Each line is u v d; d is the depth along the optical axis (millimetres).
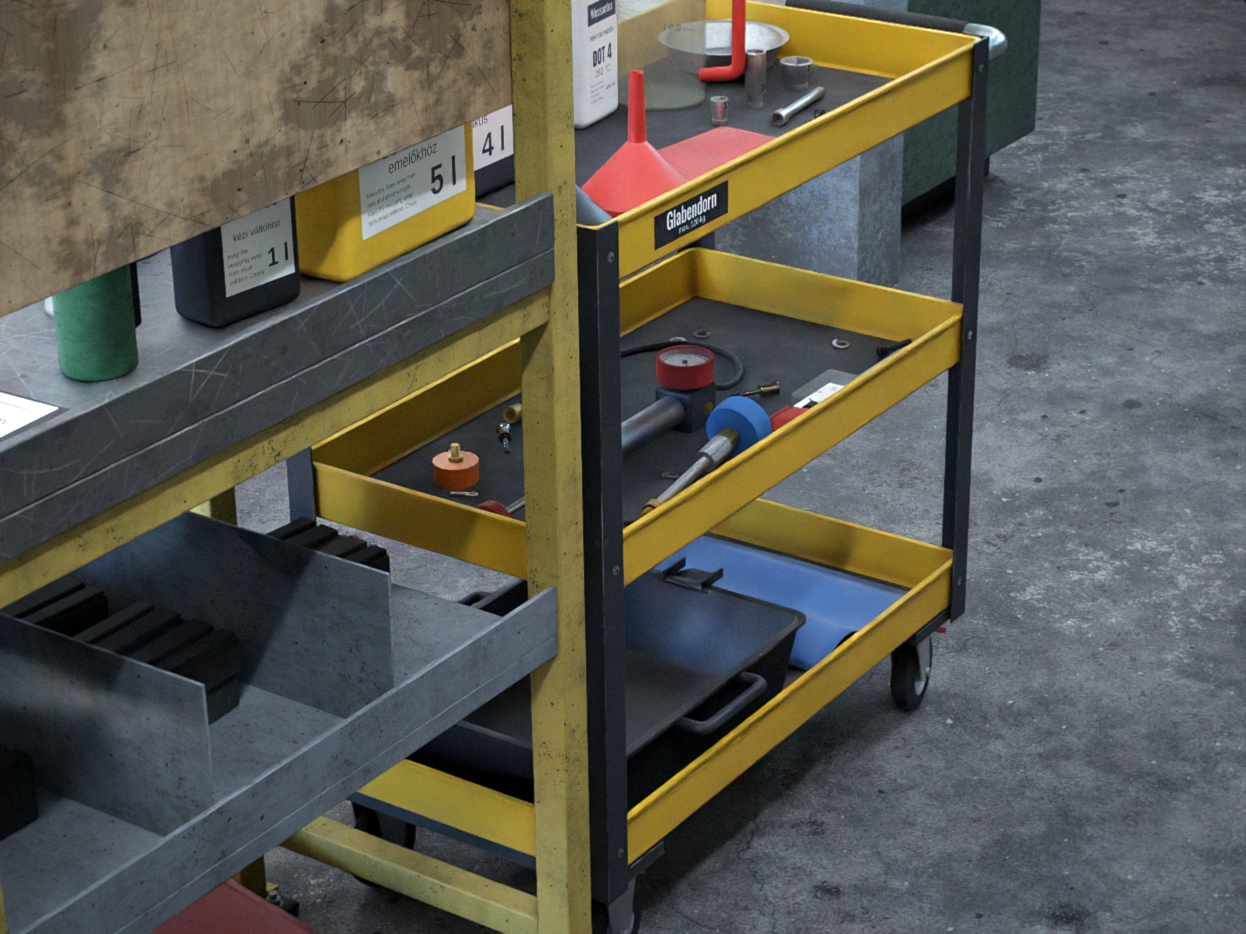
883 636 3182
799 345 3234
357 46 2194
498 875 3060
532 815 2798
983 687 3435
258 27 2090
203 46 2043
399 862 2838
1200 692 3415
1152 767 3255
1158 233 4981
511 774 2859
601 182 2693
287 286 2277
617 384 2558
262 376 2114
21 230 1930
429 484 2889
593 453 2567
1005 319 4590
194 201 2074
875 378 3015
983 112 3074
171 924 2700
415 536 2752
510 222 2344
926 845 3101
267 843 2272
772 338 3256
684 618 3162
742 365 3163
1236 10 6377
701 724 2862
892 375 3049
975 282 3157
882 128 2897
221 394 2078
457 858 3096
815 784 3227
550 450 2502
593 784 2722
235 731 2417
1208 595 3662
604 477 2576
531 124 2380
